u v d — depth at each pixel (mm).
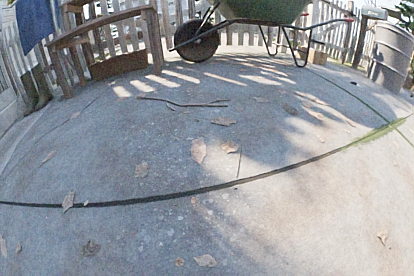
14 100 738
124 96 637
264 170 303
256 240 199
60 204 229
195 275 162
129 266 164
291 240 190
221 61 1063
